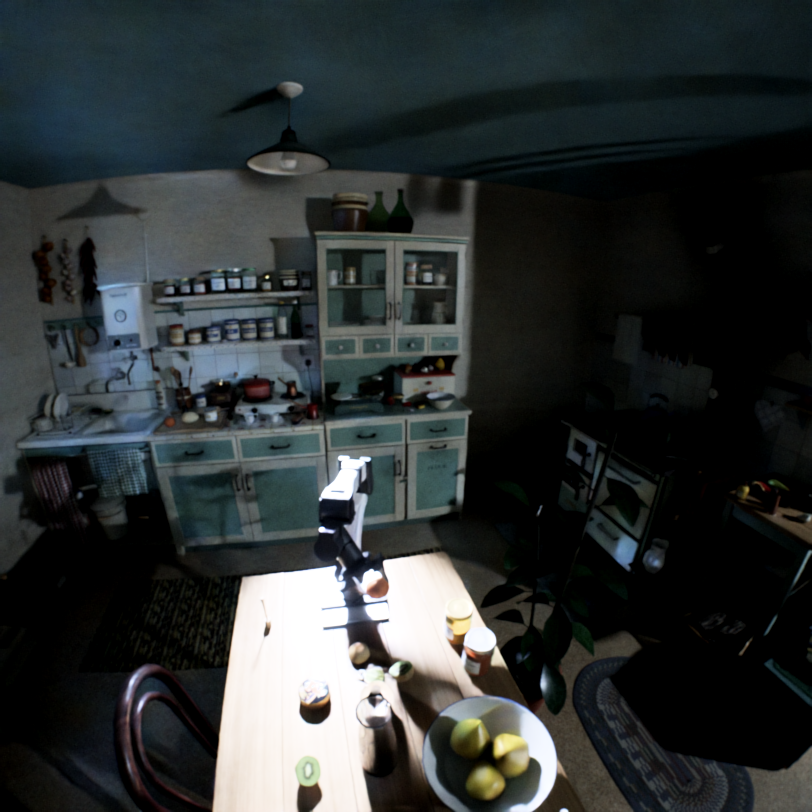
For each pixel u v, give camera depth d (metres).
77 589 1.790
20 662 1.245
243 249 2.280
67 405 2.056
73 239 1.947
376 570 0.846
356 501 1.094
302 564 2.246
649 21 0.696
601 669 1.523
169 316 2.264
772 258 1.624
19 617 1.384
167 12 0.664
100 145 1.392
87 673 1.320
